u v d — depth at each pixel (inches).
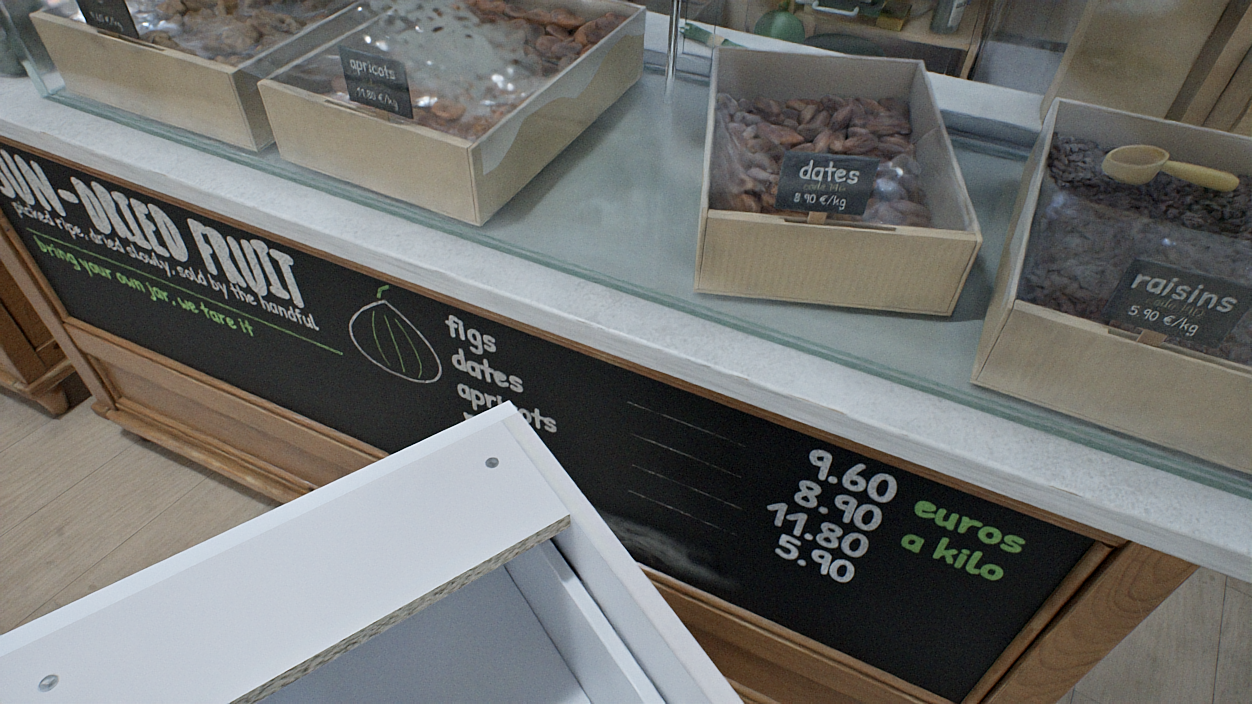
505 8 38.79
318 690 25.49
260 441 53.16
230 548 20.43
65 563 56.12
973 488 27.07
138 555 56.67
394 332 37.54
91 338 53.02
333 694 25.42
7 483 60.68
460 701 25.35
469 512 21.36
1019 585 29.89
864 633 36.46
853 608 35.57
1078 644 29.58
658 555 40.09
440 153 28.60
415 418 42.00
